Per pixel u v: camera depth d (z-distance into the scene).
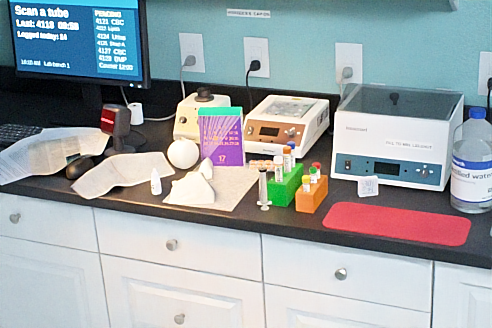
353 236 1.921
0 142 2.518
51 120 2.666
